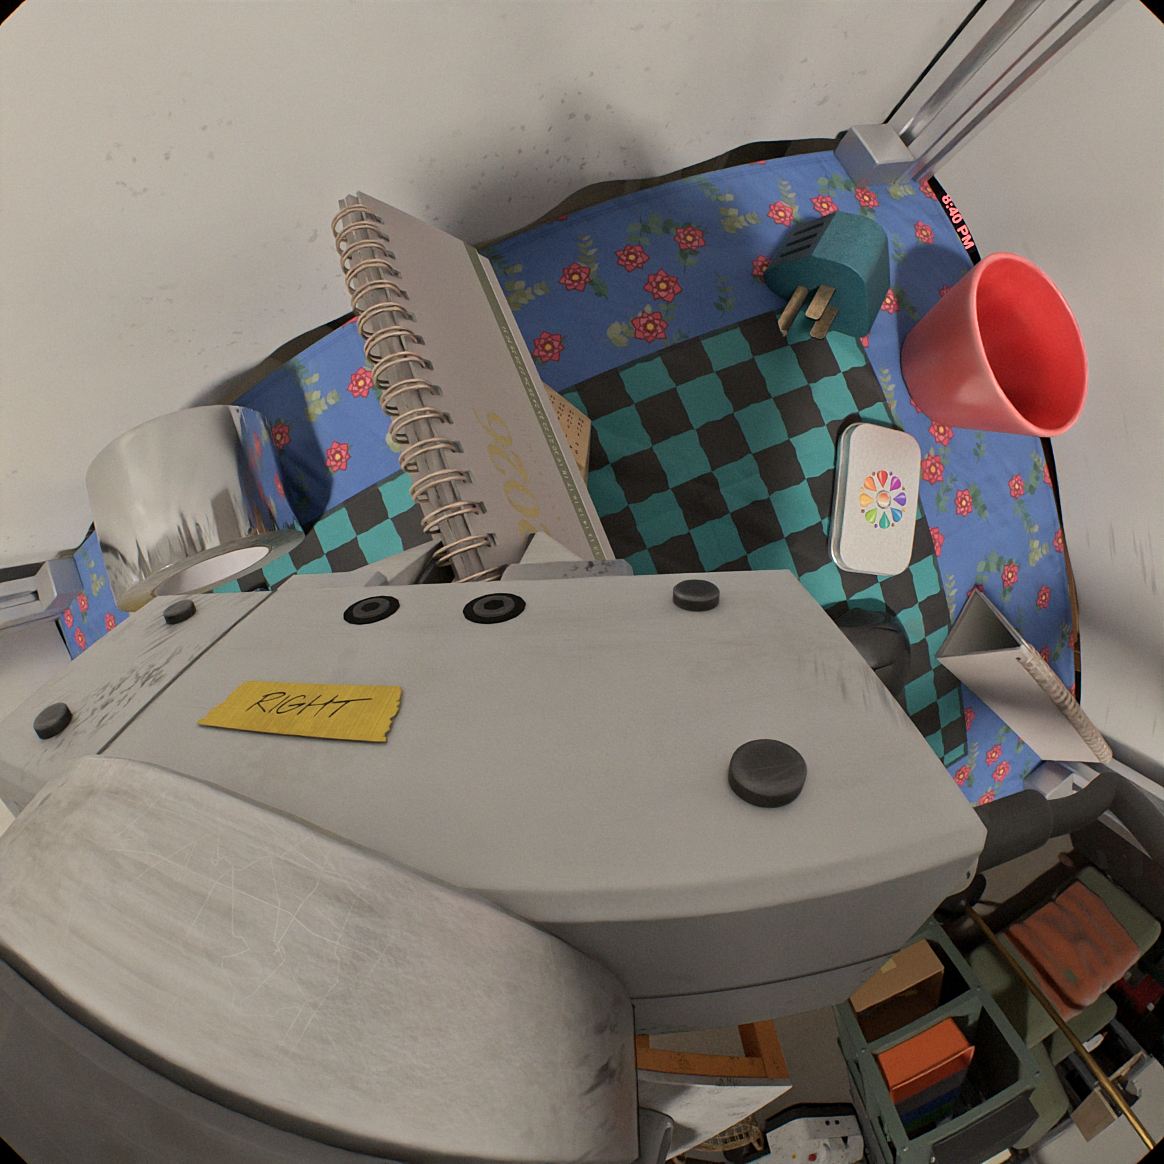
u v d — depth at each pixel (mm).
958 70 126
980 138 175
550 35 121
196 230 136
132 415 221
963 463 275
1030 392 215
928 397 247
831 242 203
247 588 303
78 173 69
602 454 284
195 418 189
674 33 128
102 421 202
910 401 271
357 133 138
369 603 64
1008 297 196
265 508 221
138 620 63
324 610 64
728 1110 378
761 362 272
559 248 265
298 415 285
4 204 54
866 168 224
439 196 205
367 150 151
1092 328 181
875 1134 780
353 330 275
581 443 219
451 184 197
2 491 174
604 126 198
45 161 54
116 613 313
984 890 1131
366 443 287
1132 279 130
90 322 138
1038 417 202
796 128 228
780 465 281
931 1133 439
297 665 51
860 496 264
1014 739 306
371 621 60
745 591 63
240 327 230
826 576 290
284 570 300
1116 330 163
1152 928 561
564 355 276
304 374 280
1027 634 292
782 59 158
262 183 136
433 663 51
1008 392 235
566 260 266
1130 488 198
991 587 288
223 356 244
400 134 148
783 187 250
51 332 122
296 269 204
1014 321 207
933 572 287
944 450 275
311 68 94
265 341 261
